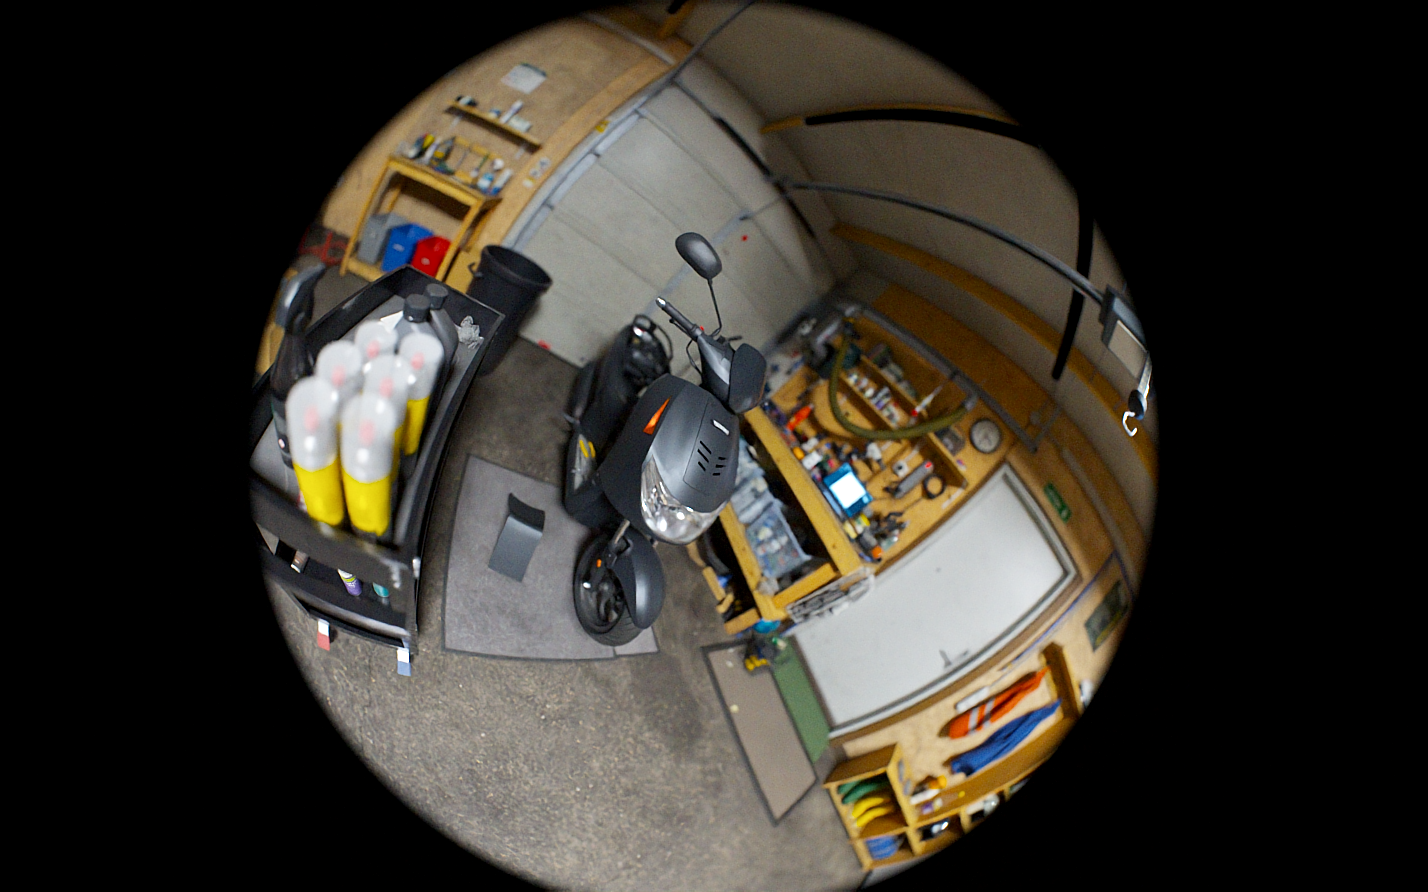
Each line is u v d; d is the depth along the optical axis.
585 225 1.697
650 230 1.897
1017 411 1.316
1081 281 0.302
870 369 2.204
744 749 1.054
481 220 1.299
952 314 1.798
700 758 0.901
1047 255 0.408
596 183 1.493
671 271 2.199
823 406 2.492
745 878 0.345
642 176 1.557
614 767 0.674
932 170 0.798
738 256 2.255
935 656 1.324
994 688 0.849
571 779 0.542
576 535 1.400
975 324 1.581
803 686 1.734
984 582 1.288
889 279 2.327
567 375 2.331
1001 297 1.062
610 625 0.936
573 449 1.352
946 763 0.765
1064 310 0.618
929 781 0.753
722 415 1.013
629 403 1.820
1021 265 0.752
